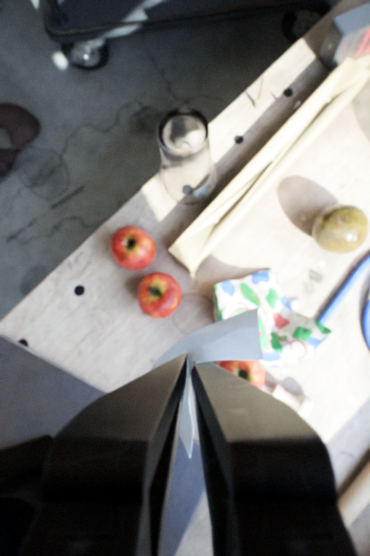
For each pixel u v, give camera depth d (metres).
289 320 0.504
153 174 1.520
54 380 0.512
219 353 0.128
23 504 0.409
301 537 0.058
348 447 0.486
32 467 0.485
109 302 0.540
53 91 1.619
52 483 0.064
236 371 0.457
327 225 0.466
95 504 0.064
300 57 0.594
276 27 1.611
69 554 0.056
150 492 0.095
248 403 0.086
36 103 1.613
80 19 1.331
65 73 1.632
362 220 0.460
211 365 0.121
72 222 1.503
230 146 0.573
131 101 1.587
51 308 0.544
